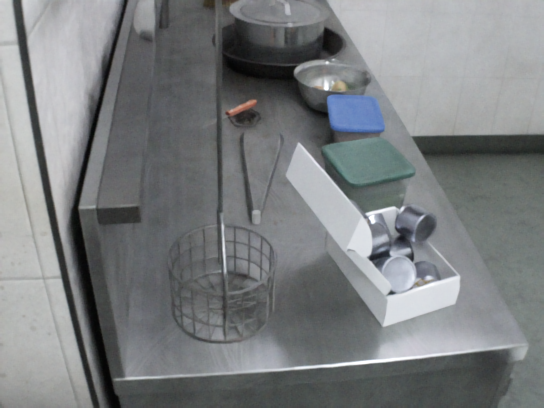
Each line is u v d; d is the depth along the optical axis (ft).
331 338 3.400
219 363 3.226
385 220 4.059
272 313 3.511
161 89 5.794
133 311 3.496
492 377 3.534
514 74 9.411
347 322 3.502
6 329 2.645
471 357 3.374
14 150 2.170
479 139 10.013
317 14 6.139
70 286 2.564
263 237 3.512
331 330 3.448
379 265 3.431
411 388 3.473
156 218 4.200
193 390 3.215
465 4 8.666
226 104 5.583
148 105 3.254
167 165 4.735
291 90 5.866
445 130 9.834
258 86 5.910
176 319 3.439
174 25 7.209
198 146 4.976
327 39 6.677
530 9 8.815
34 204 2.308
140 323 3.424
